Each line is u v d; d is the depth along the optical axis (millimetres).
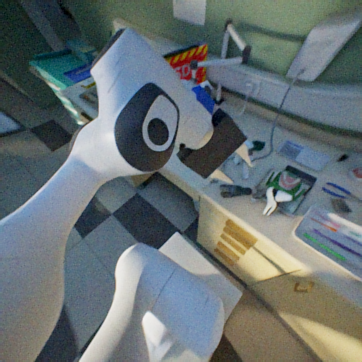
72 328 1291
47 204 238
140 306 332
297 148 881
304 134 932
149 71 230
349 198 721
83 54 1595
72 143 287
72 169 270
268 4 772
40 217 228
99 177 294
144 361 294
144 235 1597
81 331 1276
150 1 1099
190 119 288
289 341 1212
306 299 792
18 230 203
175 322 345
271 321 1244
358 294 576
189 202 1754
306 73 742
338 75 754
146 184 1897
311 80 746
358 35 704
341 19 677
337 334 811
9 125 2529
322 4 711
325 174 795
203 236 1244
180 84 270
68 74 1528
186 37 1052
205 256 1475
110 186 1906
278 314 1261
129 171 236
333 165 820
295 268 687
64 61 1650
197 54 882
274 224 683
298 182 682
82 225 1679
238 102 1075
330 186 762
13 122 2565
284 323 1243
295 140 917
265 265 854
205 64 712
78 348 1246
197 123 297
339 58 735
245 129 980
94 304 1336
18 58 2441
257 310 1269
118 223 1672
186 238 1564
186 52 843
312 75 736
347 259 614
